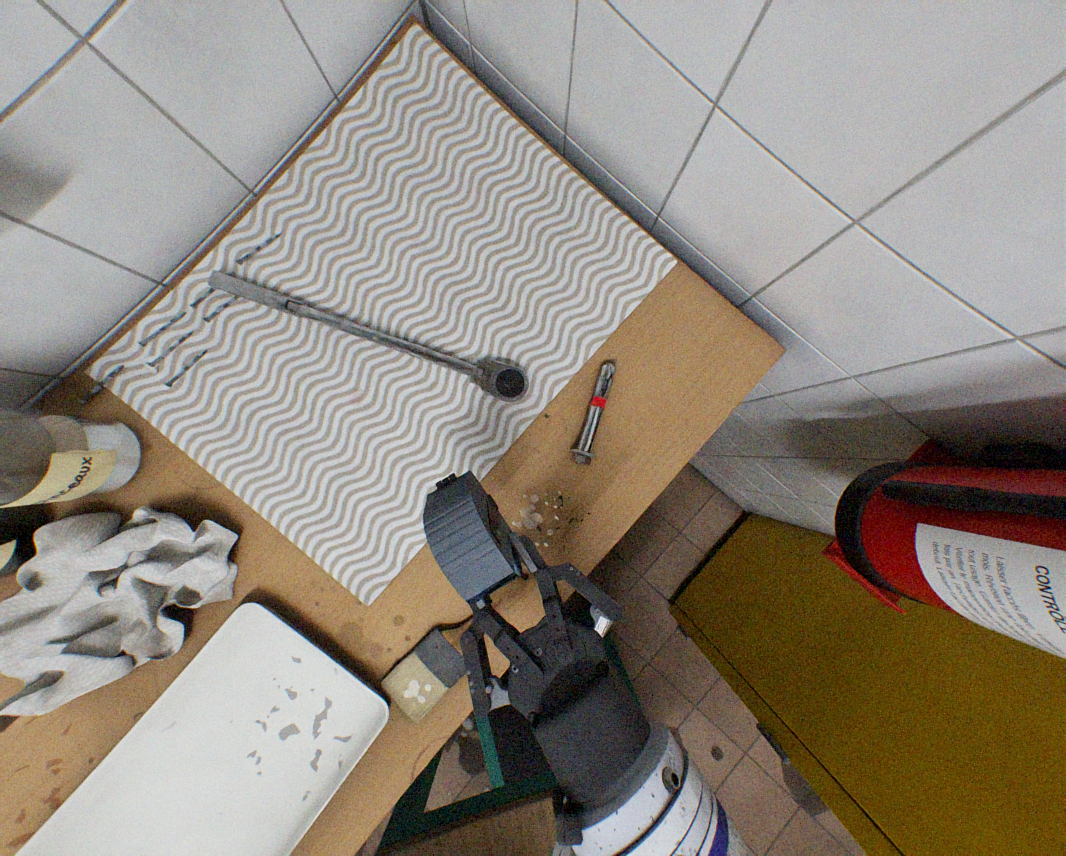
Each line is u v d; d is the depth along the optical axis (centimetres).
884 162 30.2
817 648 80.6
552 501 49.1
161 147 41.4
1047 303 31.2
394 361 49.6
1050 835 49.3
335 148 50.5
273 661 48.2
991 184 27.9
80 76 35.7
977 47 24.3
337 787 45.9
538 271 50.0
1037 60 23.6
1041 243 28.8
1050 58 23.4
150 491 49.1
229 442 49.2
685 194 44.2
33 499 42.0
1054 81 23.9
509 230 50.2
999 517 34.0
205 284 49.9
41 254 40.9
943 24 24.4
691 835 25.1
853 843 135.2
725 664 96.1
